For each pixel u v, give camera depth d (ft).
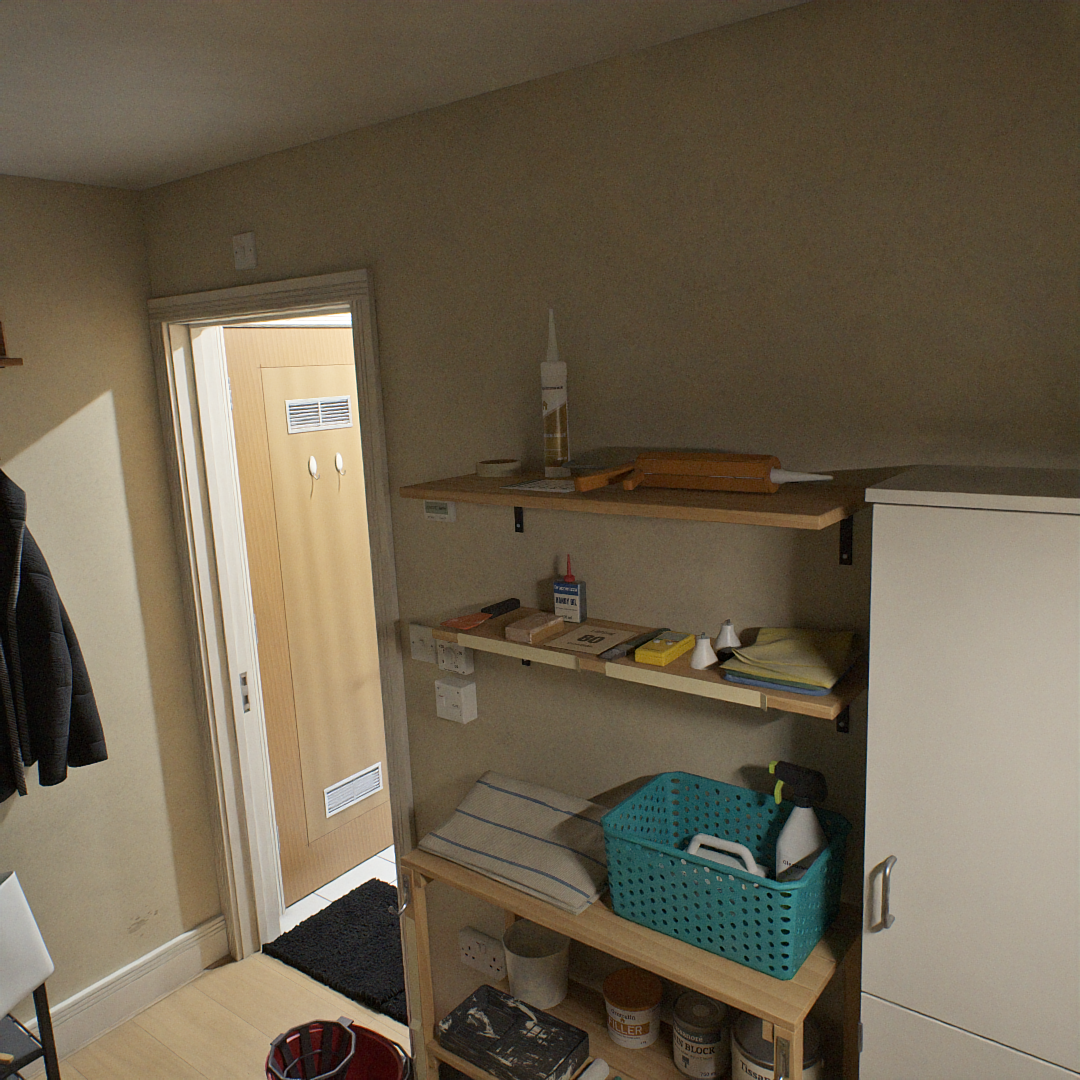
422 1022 6.006
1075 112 3.925
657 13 4.570
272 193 7.191
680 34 4.887
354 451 10.714
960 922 3.990
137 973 8.848
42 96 5.438
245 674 9.334
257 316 7.793
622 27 4.742
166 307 8.271
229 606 9.079
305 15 4.385
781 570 5.128
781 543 5.099
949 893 3.997
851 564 4.864
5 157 6.860
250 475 9.617
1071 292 4.050
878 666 4.011
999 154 4.125
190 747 9.163
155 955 8.974
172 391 8.479
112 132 6.303
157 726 8.859
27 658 7.240
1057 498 3.454
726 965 4.680
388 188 6.430
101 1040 8.519
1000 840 3.824
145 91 5.435
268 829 9.748
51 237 7.726
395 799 7.495
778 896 4.428
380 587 7.142
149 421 8.546
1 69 4.939
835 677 4.486
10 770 7.420
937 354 4.432
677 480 4.871
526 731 6.545
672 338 5.286
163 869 9.034
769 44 4.658
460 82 5.544
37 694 7.253
